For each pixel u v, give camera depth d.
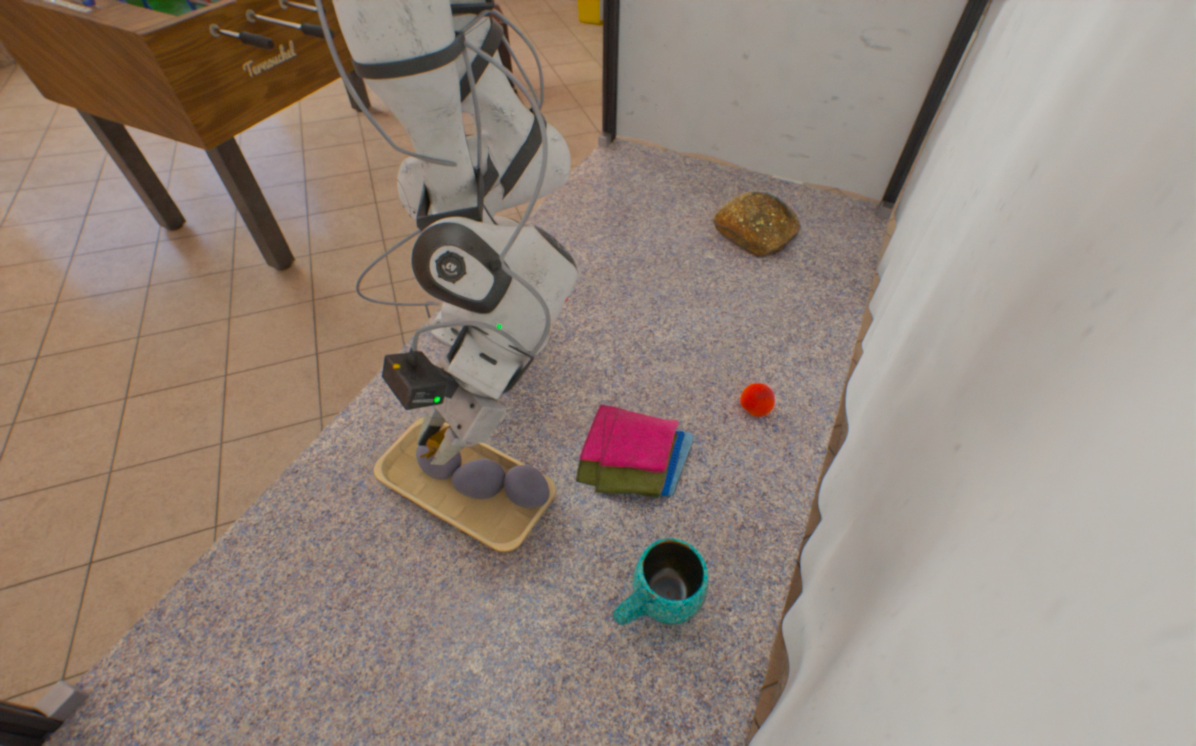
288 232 2.561
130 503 1.713
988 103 0.749
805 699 0.502
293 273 2.384
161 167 2.882
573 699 0.710
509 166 0.804
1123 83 0.336
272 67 2.021
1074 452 0.243
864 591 0.525
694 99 1.440
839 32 1.209
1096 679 0.188
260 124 3.178
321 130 3.146
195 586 0.792
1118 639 0.184
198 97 1.837
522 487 0.829
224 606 0.775
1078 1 0.527
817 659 0.598
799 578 1.594
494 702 0.706
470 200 0.726
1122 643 0.182
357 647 0.744
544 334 0.652
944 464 0.412
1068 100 0.428
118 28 1.679
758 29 1.271
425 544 0.835
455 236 0.620
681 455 0.924
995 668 0.242
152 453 1.824
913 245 0.922
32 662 1.443
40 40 1.877
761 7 1.240
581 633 0.759
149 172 2.379
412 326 2.196
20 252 2.441
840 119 1.328
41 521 1.676
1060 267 0.316
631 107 1.531
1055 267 0.321
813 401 1.011
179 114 1.841
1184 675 0.160
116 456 1.815
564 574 0.810
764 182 1.457
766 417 0.988
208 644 0.745
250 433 1.876
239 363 2.067
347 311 2.244
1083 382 0.278
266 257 2.347
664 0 1.315
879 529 0.506
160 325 2.183
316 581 0.798
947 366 0.480
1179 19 0.304
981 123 0.759
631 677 0.726
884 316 0.898
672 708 0.705
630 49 1.424
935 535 0.396
